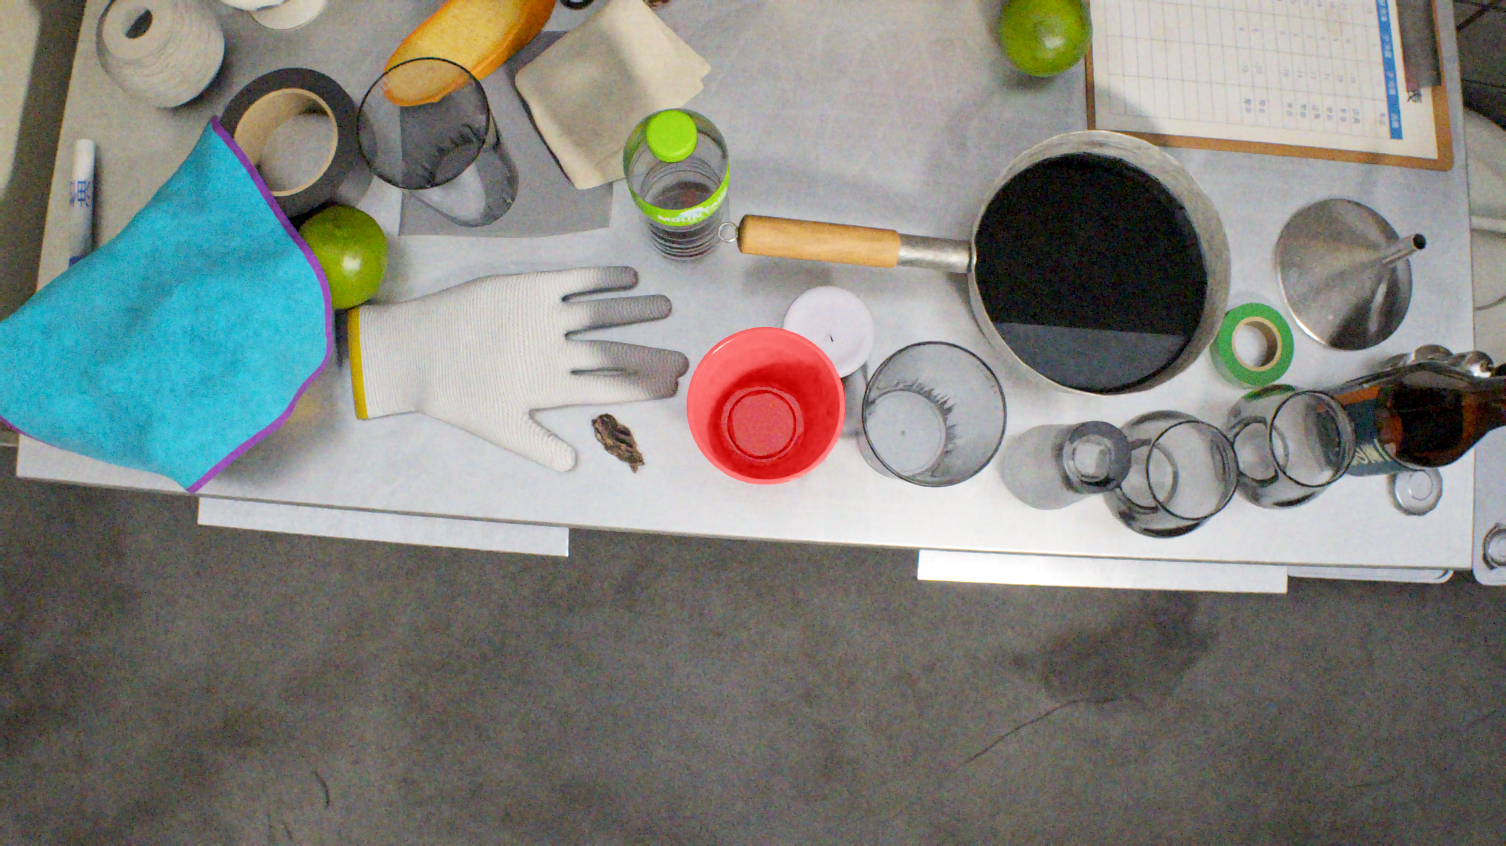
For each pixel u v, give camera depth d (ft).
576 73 2.931
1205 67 2.989
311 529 3.044
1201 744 5.393
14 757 5.340
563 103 2.932
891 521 2.880
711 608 5.449
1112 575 3.045
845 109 2.983
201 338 2.585
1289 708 5.410
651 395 2.874
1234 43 2.997
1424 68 2.961
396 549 5.466
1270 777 5.376
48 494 5.478
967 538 2.877
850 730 5.396
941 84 2.992
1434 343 2.934
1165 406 2.912
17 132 3.182
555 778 5.365
